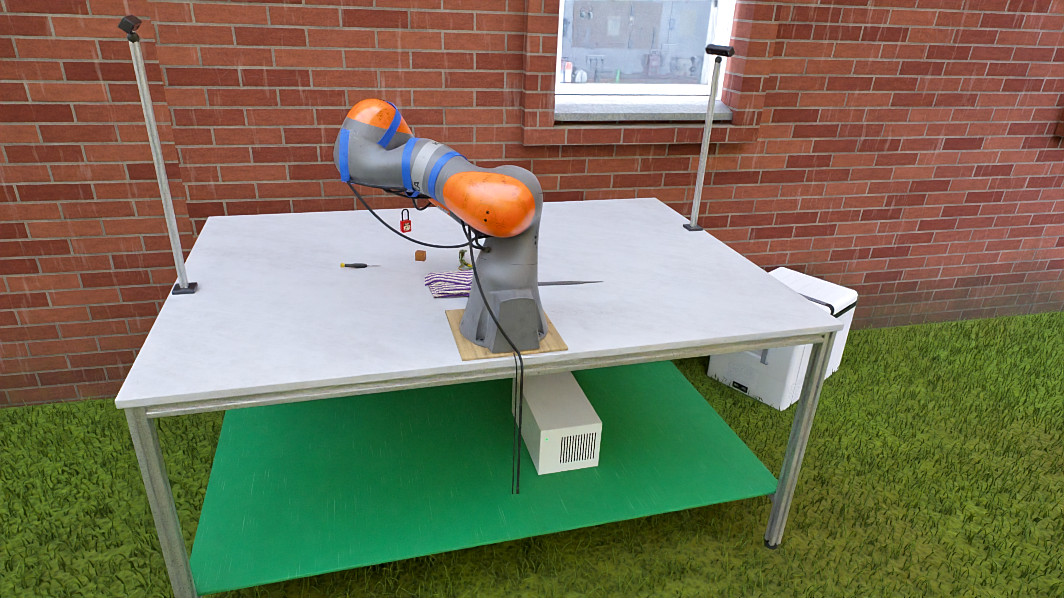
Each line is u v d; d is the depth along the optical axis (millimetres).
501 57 2762
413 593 2066
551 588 2102
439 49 2690
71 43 2386
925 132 3426
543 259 2304
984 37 3272
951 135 3473
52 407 2829
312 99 2656
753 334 1859
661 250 2431
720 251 2446
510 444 2421
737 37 3004
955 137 3485
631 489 2227
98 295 2780
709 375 3342
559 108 2923
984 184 3665
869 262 3705
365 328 1794
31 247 2640
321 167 2776
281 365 1606
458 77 2754
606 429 2527
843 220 3539
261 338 1722
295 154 2729
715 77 2410
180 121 2576
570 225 2649
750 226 3414
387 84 2699
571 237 2521
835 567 2228
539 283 2102
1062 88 3515
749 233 3431
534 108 2815
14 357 2806
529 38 2689
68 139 2511
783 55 3059
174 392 1485
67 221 2631
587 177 3082
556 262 2283
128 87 2486
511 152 2944
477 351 1687
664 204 2966
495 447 2401
